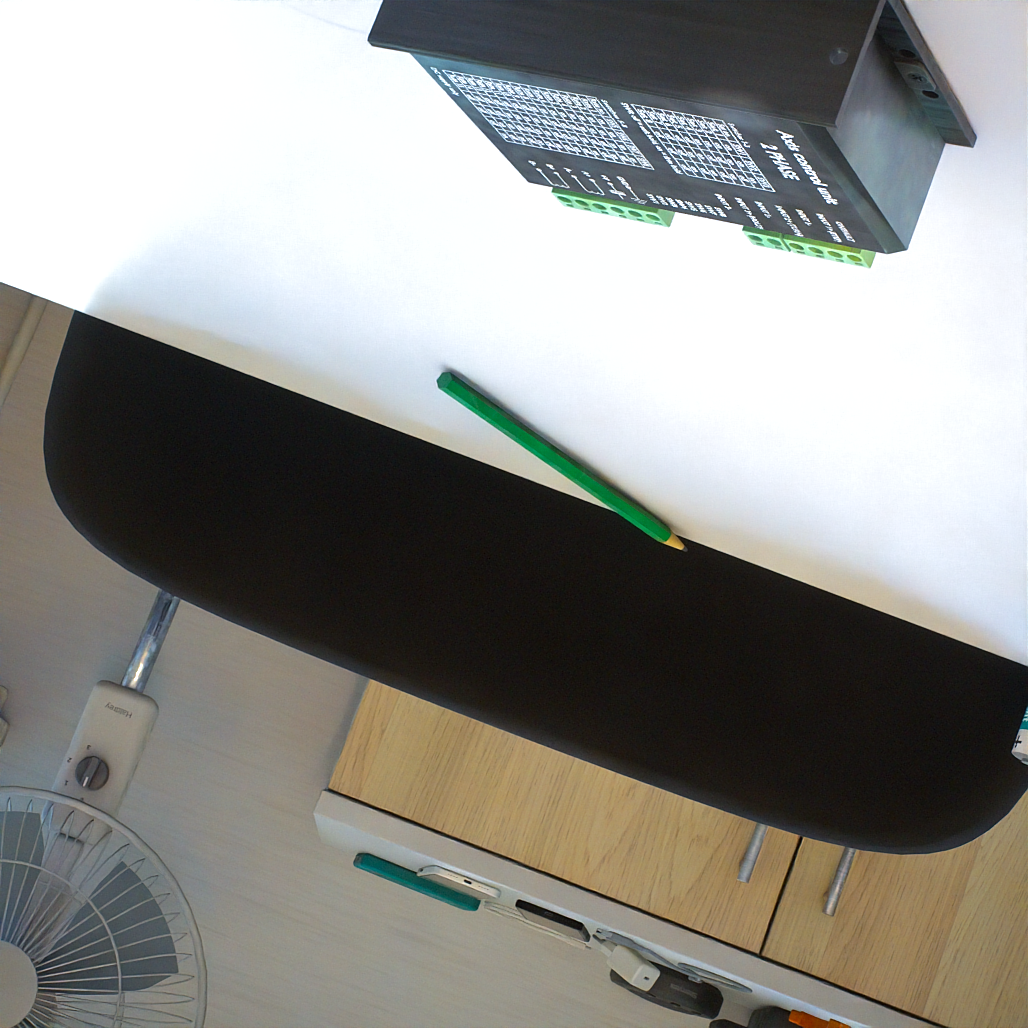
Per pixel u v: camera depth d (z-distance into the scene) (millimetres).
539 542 1225
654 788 2636
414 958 3023
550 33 597
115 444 1207
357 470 1222
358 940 3024
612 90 590
